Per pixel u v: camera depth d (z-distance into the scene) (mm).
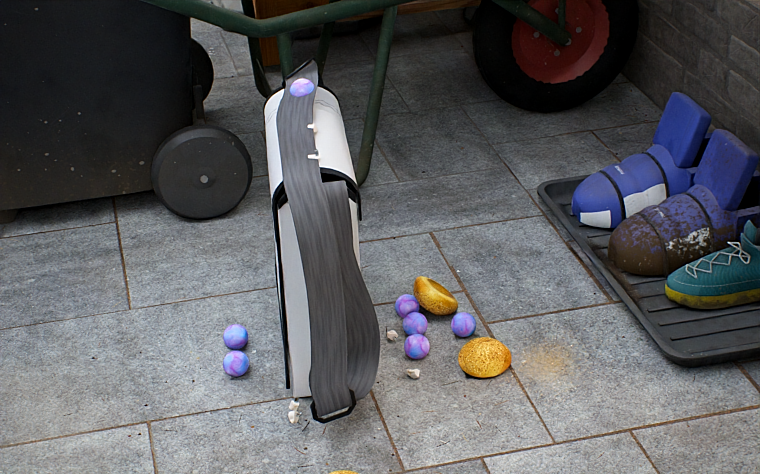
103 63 2201
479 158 2513
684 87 2550
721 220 2085
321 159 1739
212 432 1802
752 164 2052
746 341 1929
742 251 2012
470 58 2958
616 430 1771
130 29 2184
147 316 2066
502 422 1796
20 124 2215
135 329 2034
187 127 2266
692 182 2217
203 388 1892
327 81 2873
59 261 2228
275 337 2000
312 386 1730
